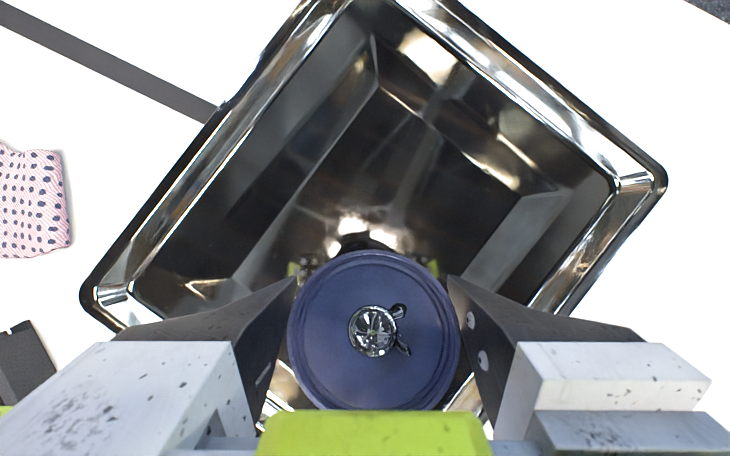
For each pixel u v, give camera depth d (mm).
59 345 197
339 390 115
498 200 196
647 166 183
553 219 200
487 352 86
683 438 56
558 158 200
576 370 61
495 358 81
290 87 196
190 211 196
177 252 196
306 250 195
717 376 205
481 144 197
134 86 194
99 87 194
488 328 85
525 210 198
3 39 192
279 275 195
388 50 196
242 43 195
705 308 204
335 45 196
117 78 194
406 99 195
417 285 116
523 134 199
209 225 196
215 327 79
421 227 196
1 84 193
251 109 188
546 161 200
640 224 184
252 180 196
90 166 195
